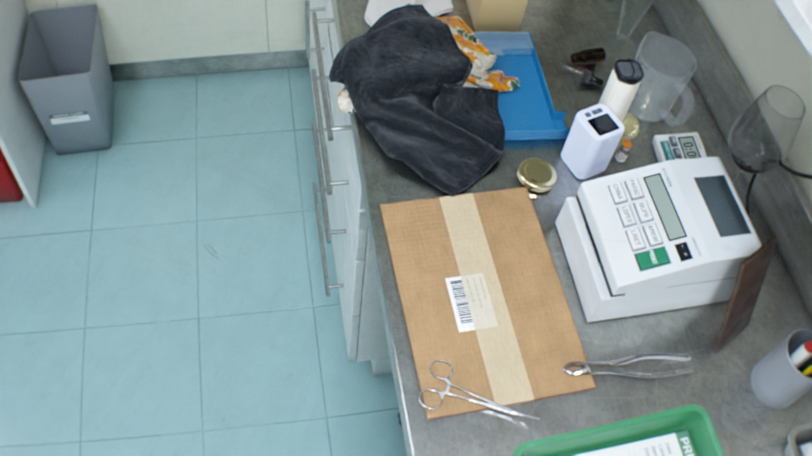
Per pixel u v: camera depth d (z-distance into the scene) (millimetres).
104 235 1957
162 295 1874
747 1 1062
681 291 901
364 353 1685
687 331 932
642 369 895
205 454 1651
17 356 1731
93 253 1922
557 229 1006
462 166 1040
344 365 1815
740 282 829
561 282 958
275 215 2049
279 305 1892
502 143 1070
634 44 1246
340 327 1874
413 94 1073
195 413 1705
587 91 1166
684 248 857
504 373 872
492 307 922
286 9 2184
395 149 1024
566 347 899
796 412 875
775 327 946
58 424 1647
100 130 2045
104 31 2114
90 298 1846
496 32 1195
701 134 1138
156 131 2180
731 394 884
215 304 1875
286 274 1946
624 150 1066
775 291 980
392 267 947
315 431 1711
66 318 1806
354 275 1392
